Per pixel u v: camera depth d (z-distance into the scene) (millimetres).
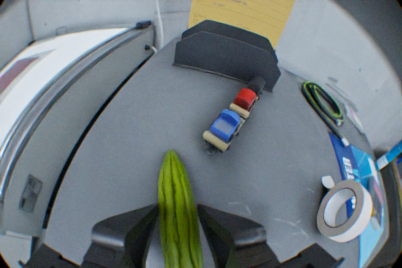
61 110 176
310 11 281
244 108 211
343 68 386
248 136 223
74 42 296
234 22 271
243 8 238
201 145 197
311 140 251
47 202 137
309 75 483
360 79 372
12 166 68
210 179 169
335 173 208
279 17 231
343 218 143
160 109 224
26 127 103
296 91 377
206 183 165
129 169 157
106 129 182
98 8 361
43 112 132
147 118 208
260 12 235
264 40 267
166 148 185
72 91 194
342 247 104
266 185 175
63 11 317
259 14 240
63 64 209
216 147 174
